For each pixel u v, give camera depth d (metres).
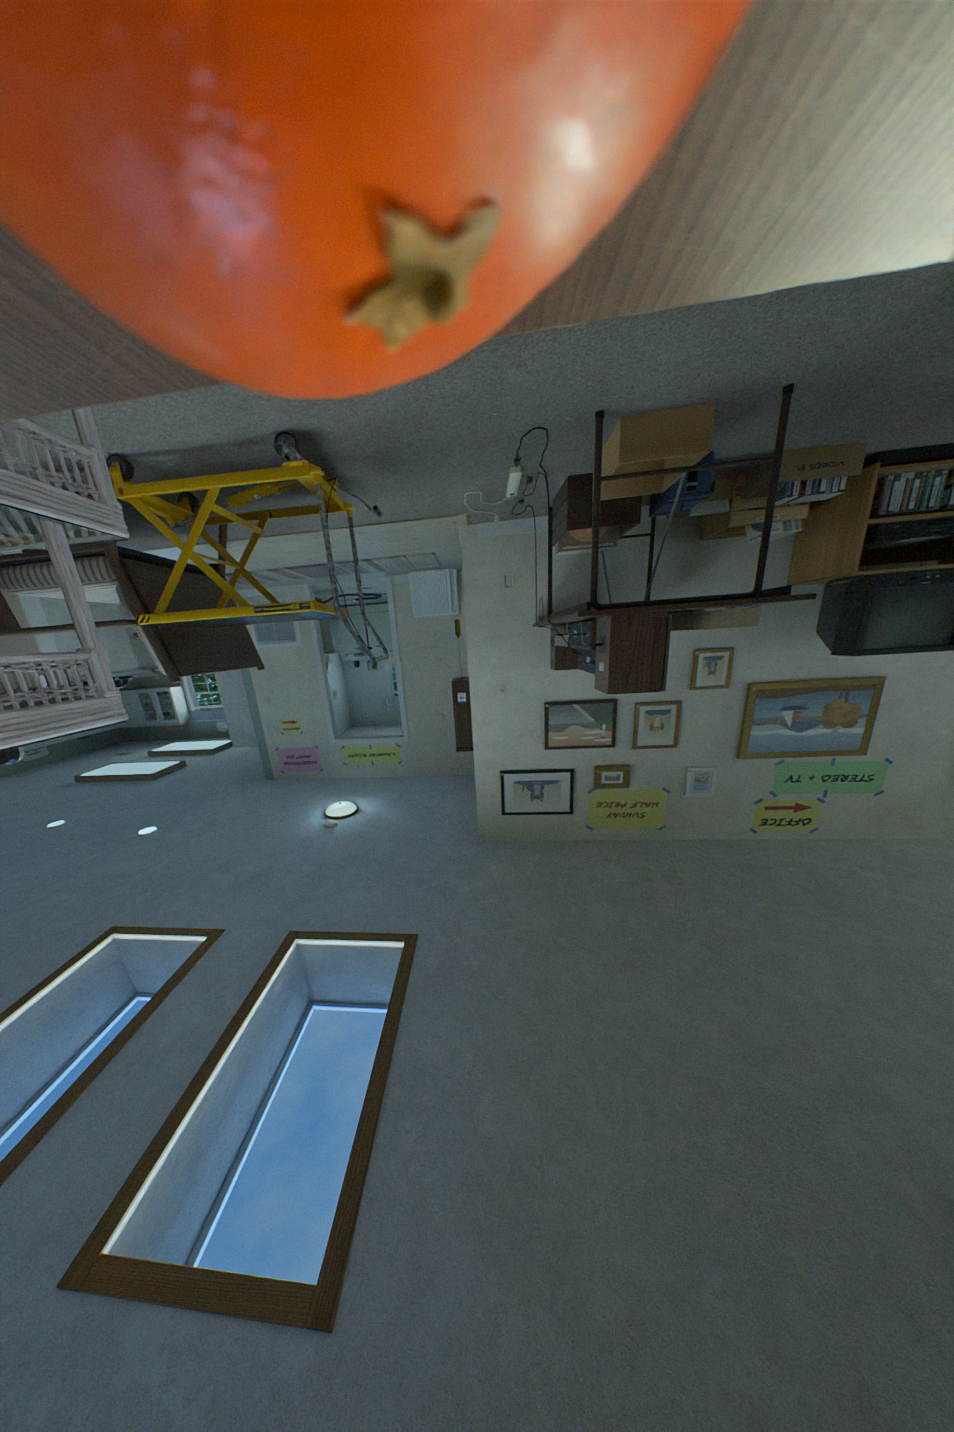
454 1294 1.029
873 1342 0.919
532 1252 1.089
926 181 0.080
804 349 1.113
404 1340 0.966
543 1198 1.192
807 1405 0.852
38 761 6.928
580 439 1.544
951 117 0.070
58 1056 2.148
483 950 2.153
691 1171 1.228
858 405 1.438
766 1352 0.917
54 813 4.635
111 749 7.885
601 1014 1.748
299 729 5.021
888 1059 1.494
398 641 4.541
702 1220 1.126
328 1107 1.915
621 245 0.089
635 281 0.099
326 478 1.545
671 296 0.104
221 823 4.027
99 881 3.111
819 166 0.076
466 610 2.762
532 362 1.086
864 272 0.101
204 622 1.653
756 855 2.837
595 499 1.432
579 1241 1.103
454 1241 1.119
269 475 1.384
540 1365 0.920
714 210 0.083
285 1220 1.545
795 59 0.061
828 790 2.866
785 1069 1.486
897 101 0.067
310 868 3.081
